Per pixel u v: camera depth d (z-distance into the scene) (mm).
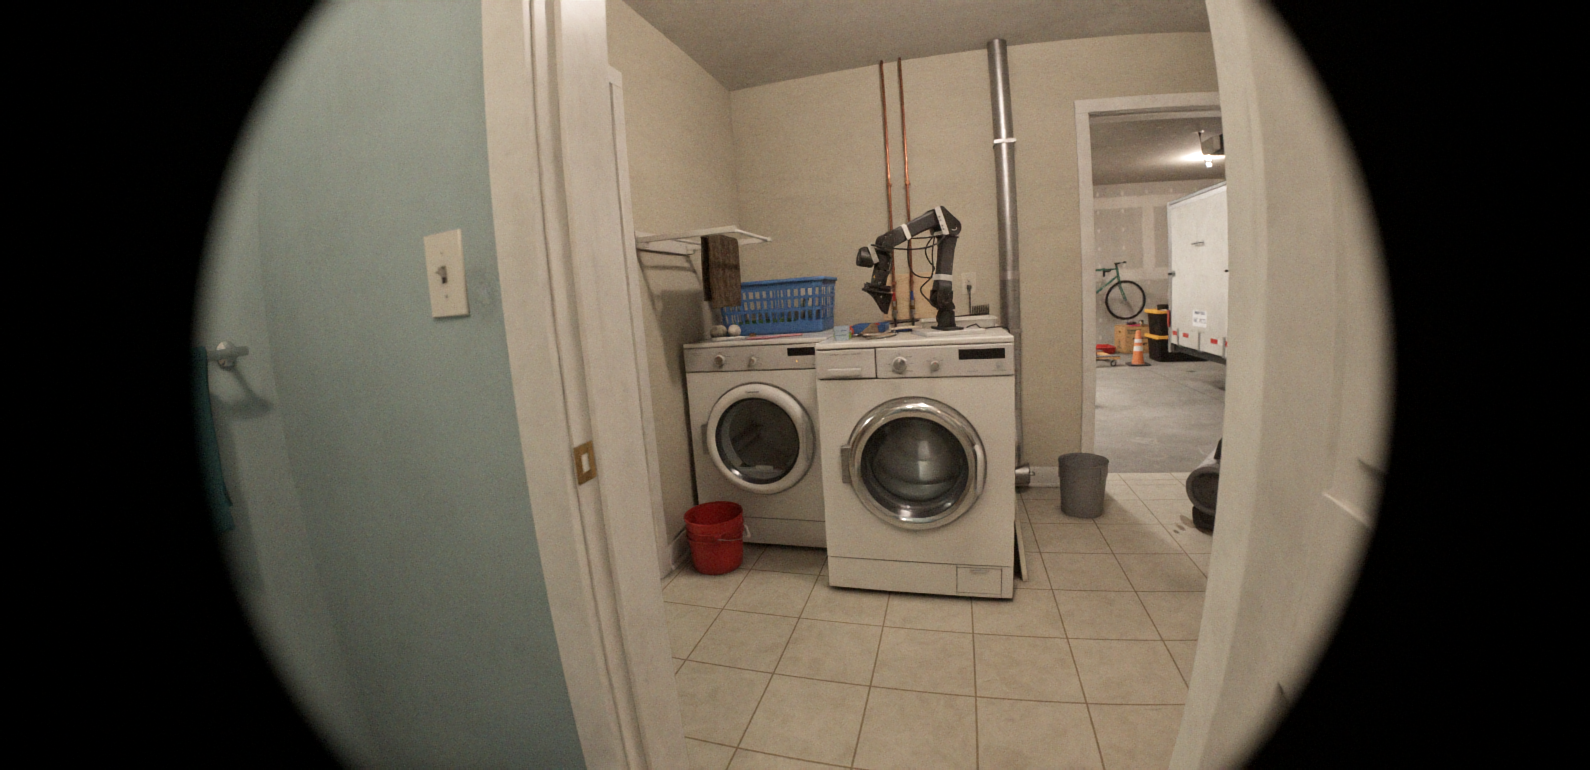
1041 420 2894
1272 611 401
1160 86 2467
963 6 2235
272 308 847
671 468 2348
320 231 773
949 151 2822
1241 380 550
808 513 2353
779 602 1983
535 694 779
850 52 2684
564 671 725
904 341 1814
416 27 659
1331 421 336
